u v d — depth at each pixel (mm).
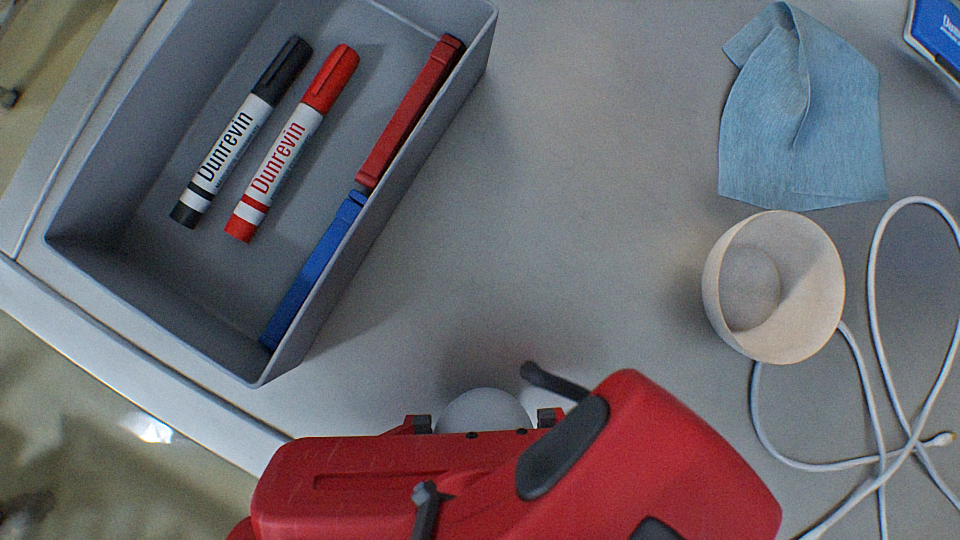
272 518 168
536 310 330
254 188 291
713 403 343
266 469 203
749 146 352
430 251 324
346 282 304
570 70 340
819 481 351
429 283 323
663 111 347
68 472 991
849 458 355
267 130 311
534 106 336
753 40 357
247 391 306
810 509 350
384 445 226
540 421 274
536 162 334
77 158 297
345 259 263
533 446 132
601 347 334
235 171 308
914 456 364
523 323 329
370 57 321
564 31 341
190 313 276
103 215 266
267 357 289
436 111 263
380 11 323
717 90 353
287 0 316
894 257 367
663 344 340
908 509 362
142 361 295
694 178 347
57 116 293
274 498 179
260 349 295
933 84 382
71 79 295
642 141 344
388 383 317
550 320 331
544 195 334
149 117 261
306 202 313
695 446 117
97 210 259
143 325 300
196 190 287
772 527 121
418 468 204
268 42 313
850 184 361
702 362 343
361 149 318
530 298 330
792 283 340
